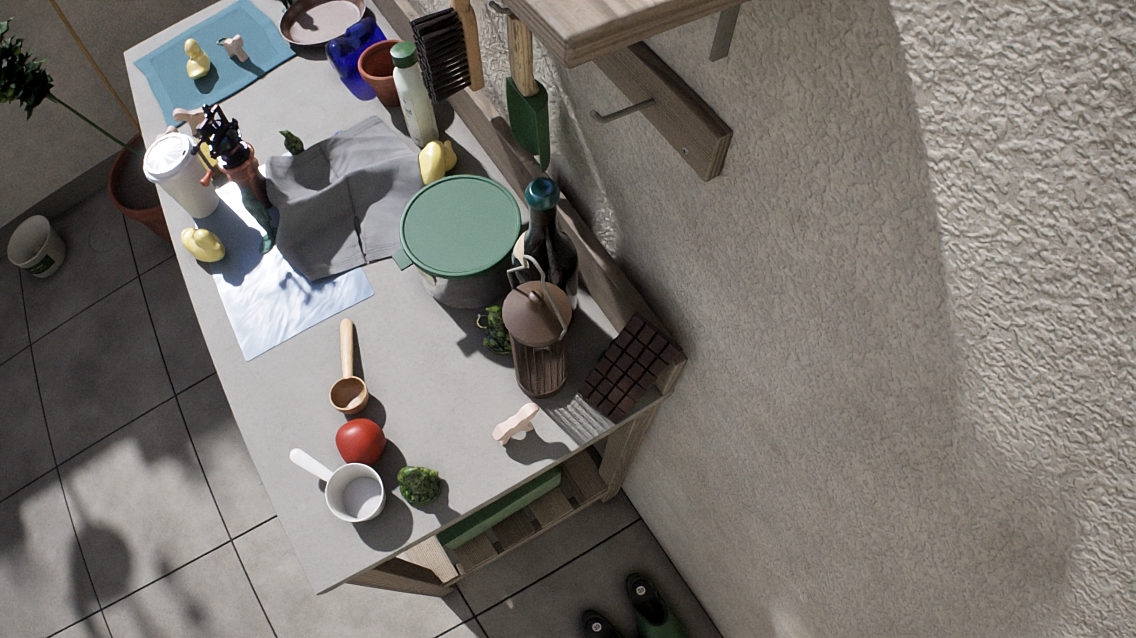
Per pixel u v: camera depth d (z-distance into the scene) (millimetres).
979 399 401
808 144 443
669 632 1471
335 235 995
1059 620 395
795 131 448
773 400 694
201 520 1658
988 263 344
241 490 1697
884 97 356
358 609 1572
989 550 453
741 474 888
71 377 1833
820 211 470
